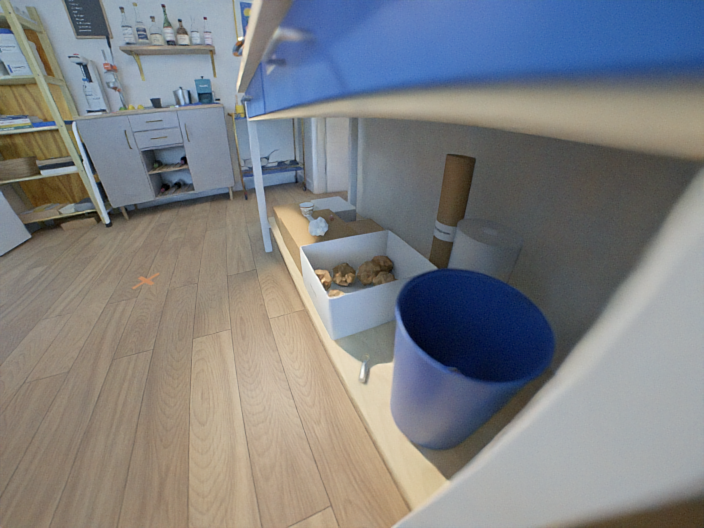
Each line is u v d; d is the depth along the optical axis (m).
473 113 0.086
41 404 0.590
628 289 0.447
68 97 1.529
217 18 1.746
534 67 0.060
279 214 1.203
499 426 0.455
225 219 1.899
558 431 0.074
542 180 0.576
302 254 0.769
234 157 2.447
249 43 0.369
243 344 0.876
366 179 1.464
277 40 0.192
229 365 0.792
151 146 1.729
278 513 0.457
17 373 0.663
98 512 0.413
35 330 0.832
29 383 0.639
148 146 1.718
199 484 0.488
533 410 0.084
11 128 1.315
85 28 1.395
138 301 1.036
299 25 0.219
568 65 0.052
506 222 0.711
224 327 0.940
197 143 1.885
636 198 0.404
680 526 0.105
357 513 0.465
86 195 1.924
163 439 0.563
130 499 0.443
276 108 0.404
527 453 0.088
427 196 1.023
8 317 0.880
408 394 0.362
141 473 0.489
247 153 2.488
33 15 1.223
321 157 2.279
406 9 0.095
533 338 0.346
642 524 0.125
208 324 0.947
